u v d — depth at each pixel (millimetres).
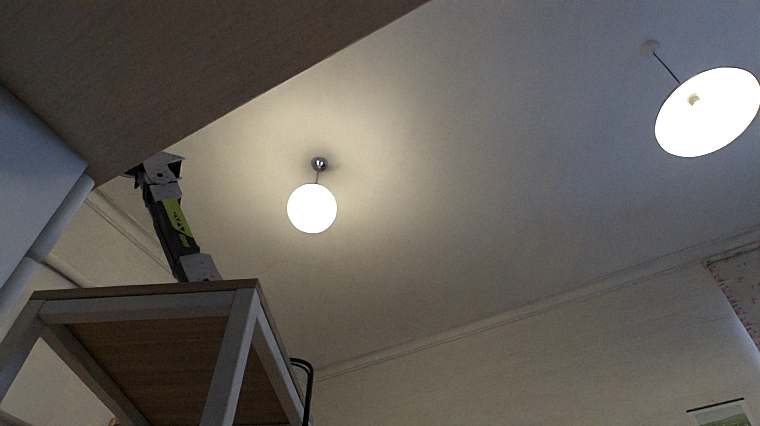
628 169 2887
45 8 447
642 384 3004
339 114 2652
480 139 2755
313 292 3632
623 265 3436
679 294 3245
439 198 3038
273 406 838
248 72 490
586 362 3264
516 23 2324
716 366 2864
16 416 2215
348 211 3110
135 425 837
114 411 804
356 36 466
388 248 3327
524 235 3245
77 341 707
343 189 2993
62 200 516
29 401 2287
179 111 519
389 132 2727
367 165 2875
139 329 693
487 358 3649
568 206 3078
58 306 638
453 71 2487
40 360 2397
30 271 463
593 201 3050
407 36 2369
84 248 2858
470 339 3829
